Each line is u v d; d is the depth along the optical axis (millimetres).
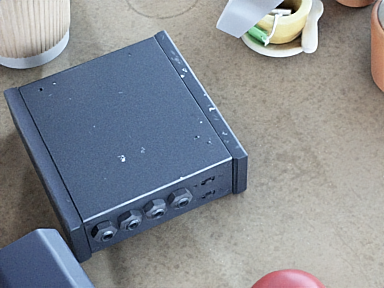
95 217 540
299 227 583
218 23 460
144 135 577
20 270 484
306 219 586
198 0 722
